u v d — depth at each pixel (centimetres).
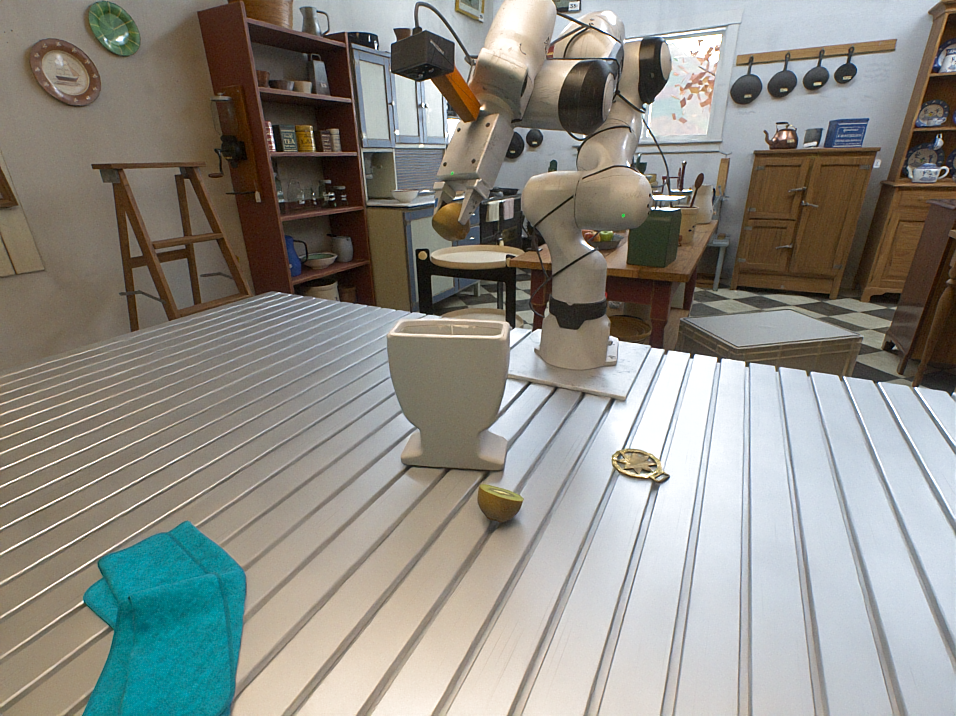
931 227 253.2
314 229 325.5
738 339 196.3
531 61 64.7
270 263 274.1
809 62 382.3
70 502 65.2
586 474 68.5
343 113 297.1
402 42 55.4
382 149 323.2
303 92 271.4
